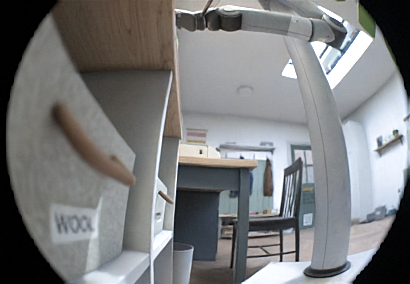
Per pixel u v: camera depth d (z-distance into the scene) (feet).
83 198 0.378
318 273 1.042
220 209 11.578
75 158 0.344
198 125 13.680
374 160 9.011
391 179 6.880
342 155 1.353
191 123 13.692
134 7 0.731
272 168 12.888
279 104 12.264
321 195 1.368
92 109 0.403
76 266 0.277
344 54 7.987
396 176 6.413
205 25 1.506
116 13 0.745
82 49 0.948
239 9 1.405
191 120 13.780
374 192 8.434
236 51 8.267
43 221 0.202
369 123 9.797
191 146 3.040
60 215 0.261
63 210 0.276
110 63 1.127
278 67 8.967
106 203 0.525
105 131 0.498
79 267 0.290
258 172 12.702
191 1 5.734
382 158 8.143
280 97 11.492
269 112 13.365
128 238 0.819
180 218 5.465
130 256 0.673
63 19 0.656
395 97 6.685
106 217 0.518
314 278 1.005
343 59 8.184
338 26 1.297
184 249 3.110
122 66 1.171
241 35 7.307
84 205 0.381
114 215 0.591
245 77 10.030
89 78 1.168
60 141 0.281
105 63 1.120
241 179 2.689
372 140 9.411
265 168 12.848
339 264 0.970
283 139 13.877
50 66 0.207
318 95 1.626
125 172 0.410
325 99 1.578
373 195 8.471
